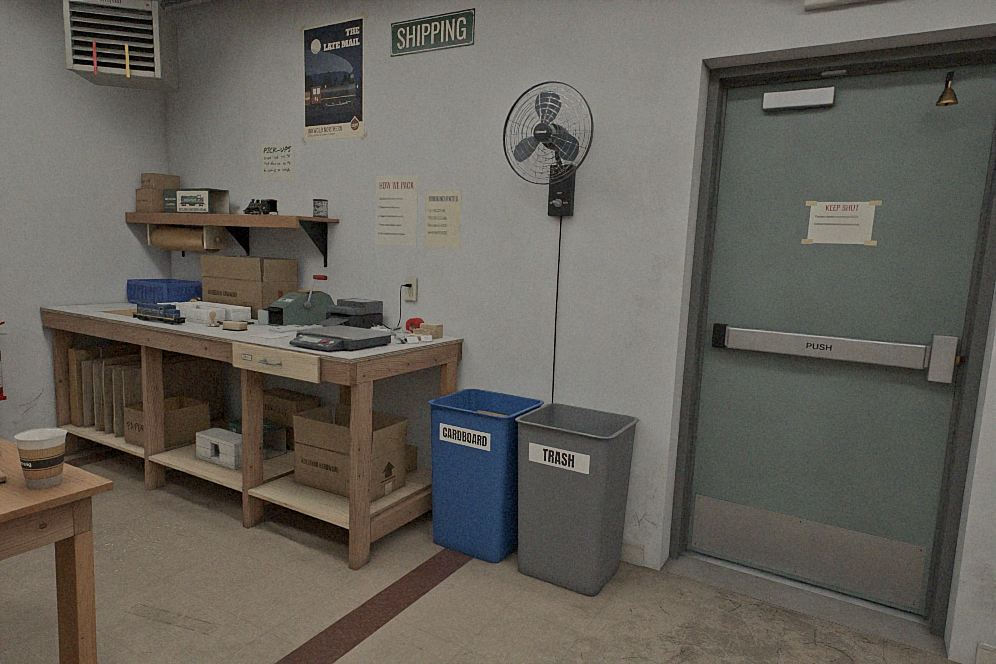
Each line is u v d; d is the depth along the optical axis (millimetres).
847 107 2417
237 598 2375
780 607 2472
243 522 2950
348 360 2440
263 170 3739
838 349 2444
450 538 2804
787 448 2638
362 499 2593
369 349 2659
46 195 3621
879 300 2422
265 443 3304
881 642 2281
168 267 4279
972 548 2139
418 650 2112
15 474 1421
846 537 2557
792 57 2372
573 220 2759
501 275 2973
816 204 2498
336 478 2886
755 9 2318
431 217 3147
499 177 2928
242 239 3834
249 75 3722
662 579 2638
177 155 4143
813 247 2518
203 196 3711
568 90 2494
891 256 2389
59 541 1409
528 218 2871
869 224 2415
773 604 2489
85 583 1404
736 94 2610
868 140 2392
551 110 2556
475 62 2936
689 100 2464
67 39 3245
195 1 3849
